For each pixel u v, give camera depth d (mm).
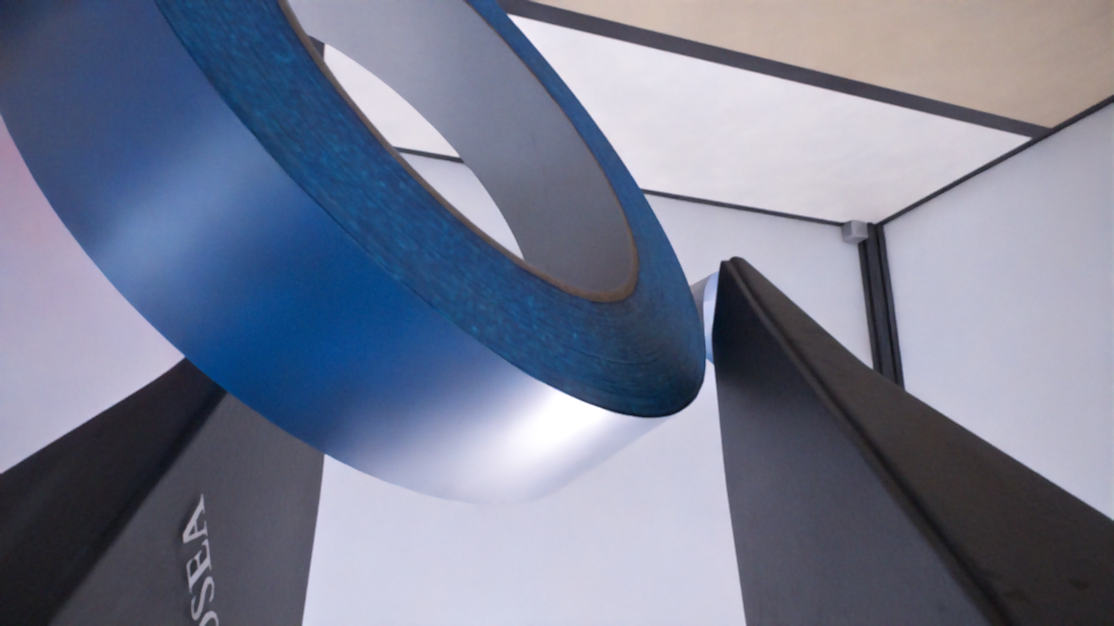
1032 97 560
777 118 588
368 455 67
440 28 118
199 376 64
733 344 87
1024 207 626
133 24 53
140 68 54
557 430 70
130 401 61
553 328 71
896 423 60
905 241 749
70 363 514
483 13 121
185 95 53
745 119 590
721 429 93
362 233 56
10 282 515
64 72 57
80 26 56
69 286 527
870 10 469
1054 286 593
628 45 503
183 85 53
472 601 558
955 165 660
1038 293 606
